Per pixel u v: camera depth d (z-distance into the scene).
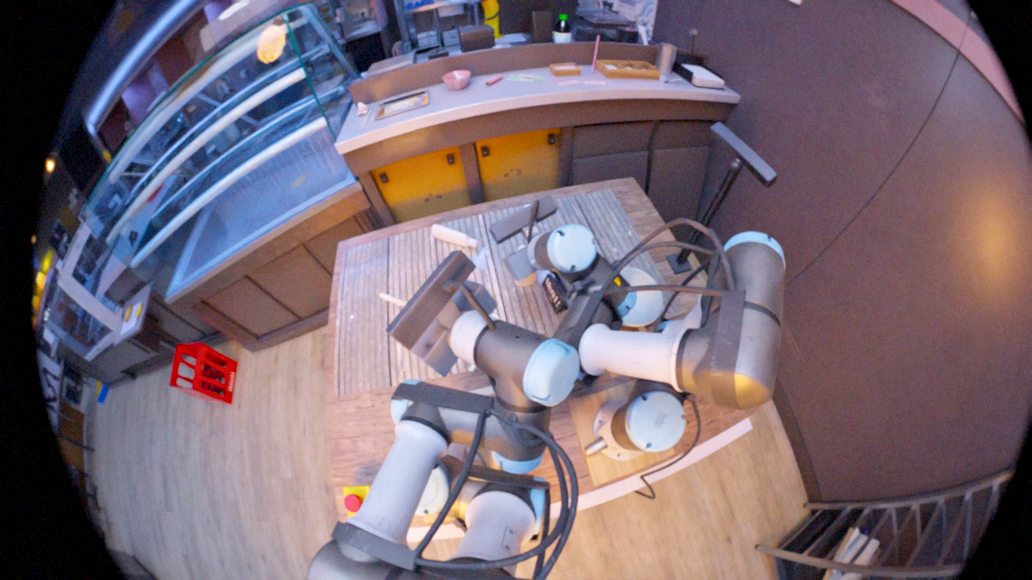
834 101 0.562
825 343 0.860
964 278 0.229
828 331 0.841
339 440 0.525
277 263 0.974
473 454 0.240
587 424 0.552
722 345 0.205
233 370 1.186
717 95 0.950
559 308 0.682
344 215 0.982
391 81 0.825
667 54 0.906
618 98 0.898
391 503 0.190
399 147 0.841
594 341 0.330
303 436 1.086
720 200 0.556
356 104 0.839
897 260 0.495
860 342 0.682
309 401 1.186
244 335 1.151
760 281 0.222
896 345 0.516
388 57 1.907
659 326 0.495
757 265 0.233
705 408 0.573
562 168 1.188
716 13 0.844
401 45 2.102
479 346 0.295
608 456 0.509
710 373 0.200
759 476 0.997
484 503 0.291
